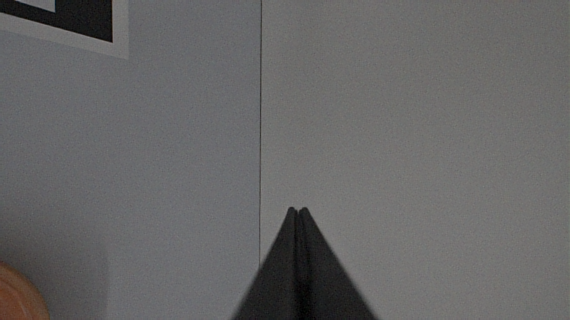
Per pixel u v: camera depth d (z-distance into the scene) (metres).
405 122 0.137
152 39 0.174
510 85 0.102
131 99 0.167
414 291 0.136
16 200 0.129
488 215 0.109
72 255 0.148
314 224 0.070
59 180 0.142
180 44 0.189
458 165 0.117
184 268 0.203
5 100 0.124
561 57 0.090
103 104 0.155
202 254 0.215
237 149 0.237
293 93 0.213
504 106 0.103
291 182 0.219
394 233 0.144
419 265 0.133
